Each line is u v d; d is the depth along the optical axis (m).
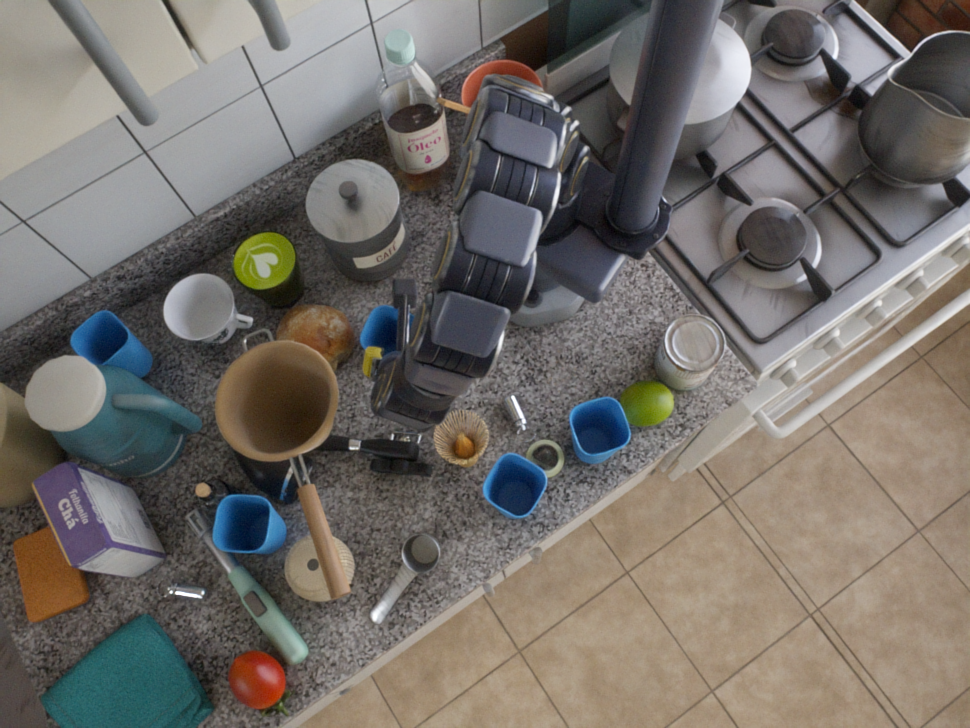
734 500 1.864
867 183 1.160
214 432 1.058
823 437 1.901
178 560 1.006
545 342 1.077
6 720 1.128
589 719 1.727
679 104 0.688
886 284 1.110
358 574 0.990
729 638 1.767
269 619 0.947
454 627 1.801
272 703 0.912
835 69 1.191
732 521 1.848
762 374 1.089
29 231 0.921
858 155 1.175
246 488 1.032
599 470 1.018
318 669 0.957
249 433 0.732
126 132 0.887
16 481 0.970
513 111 0.560
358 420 1.054
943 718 1.696
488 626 1.798
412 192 1.161
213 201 1.065
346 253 1.035
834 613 1.773
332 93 1.031
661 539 1.842
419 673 1.773
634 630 1.782
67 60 0.426
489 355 0.559
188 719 0.928
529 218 0.529
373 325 1.013
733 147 1.189
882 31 1.244
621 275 1.104
